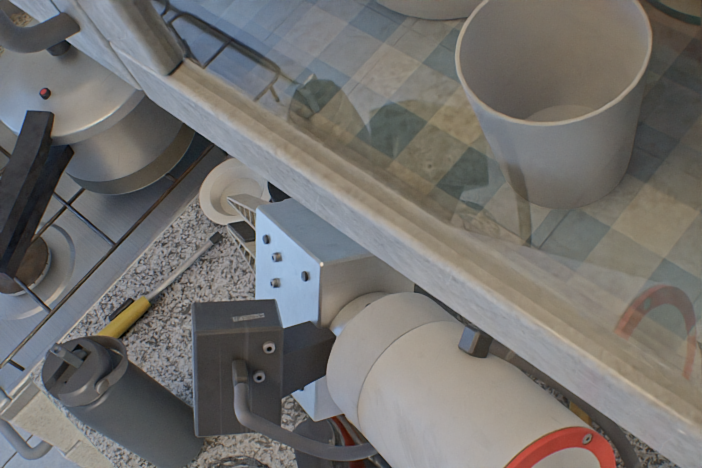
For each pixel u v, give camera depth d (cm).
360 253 51.3
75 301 121.5
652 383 30.9
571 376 34.5
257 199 65.9
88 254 124.7
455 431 41.4
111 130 112.2
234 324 47.4
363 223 38.2
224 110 41.5
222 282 113.6
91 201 129.0
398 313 48.3
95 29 45.7
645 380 31.0
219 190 119.5
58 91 110.1
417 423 43.1
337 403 50.0
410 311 48.4
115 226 125.8
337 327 51.3
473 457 40.1
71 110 109.3
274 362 48.2
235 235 67.0
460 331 47.2
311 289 51.5
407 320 47.7
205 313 48.3
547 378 44.5
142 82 47.3
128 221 125.7
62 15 47.0
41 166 108.2
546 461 39.7
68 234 127.2
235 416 49.2
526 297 33.5
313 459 98.7
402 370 45.2
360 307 51.3
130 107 110.1
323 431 96.7
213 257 115.7
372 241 39.6
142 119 114.2
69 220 128.4
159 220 124.4
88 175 119.1
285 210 56.0
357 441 76.9
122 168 118.0
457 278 34.9
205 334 46.7
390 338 46.9
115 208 127.3
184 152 123.1
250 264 65.3
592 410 44.4
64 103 109.6
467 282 34.6
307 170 38.8
